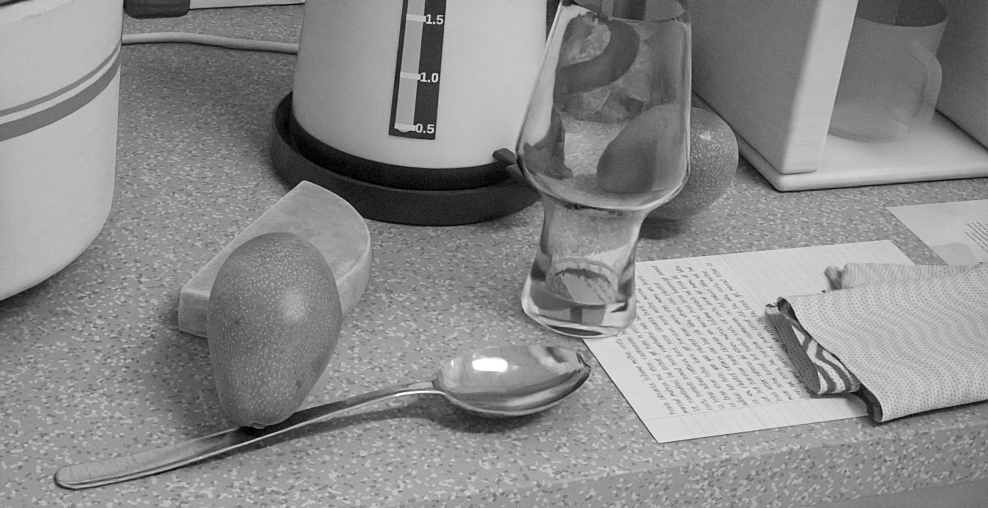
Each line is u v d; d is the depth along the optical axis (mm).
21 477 756
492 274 942
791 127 1032
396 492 770
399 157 968
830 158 1080
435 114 953
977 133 1118
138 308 881
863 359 867
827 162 1074
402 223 982
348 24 944
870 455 846
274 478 771
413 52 935
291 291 765
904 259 998
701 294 942
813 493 849
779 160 1048
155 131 1055
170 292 897
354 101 961
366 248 897
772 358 892
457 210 977
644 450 814
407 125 956
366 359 859
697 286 949
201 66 1144
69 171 817
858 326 897
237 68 1146
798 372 883
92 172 840
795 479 839
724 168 953
